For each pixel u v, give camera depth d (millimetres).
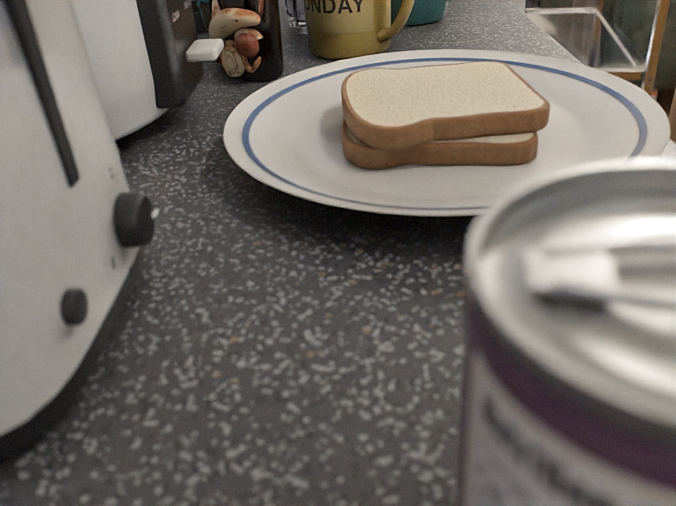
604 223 121
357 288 286
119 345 264
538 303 102
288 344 257
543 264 107
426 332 258
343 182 355
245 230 335
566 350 93
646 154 335
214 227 340
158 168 408
